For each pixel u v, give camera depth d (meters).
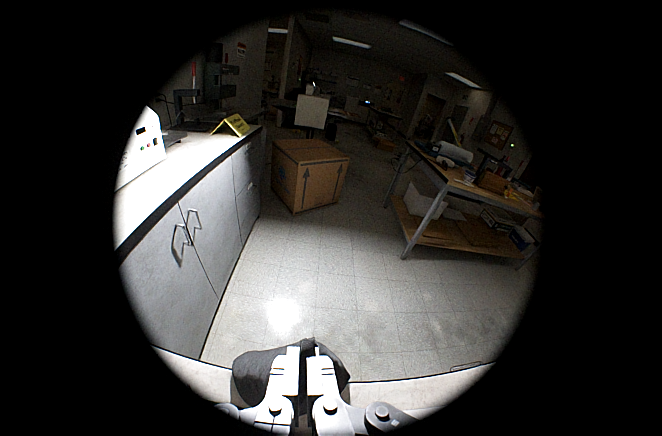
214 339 0.929
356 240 1.873
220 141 0.923
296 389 0.062
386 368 0.997
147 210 0.438
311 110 2.079
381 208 2.443
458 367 0.396
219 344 0.916
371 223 2.143
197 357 0.748
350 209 2.274
